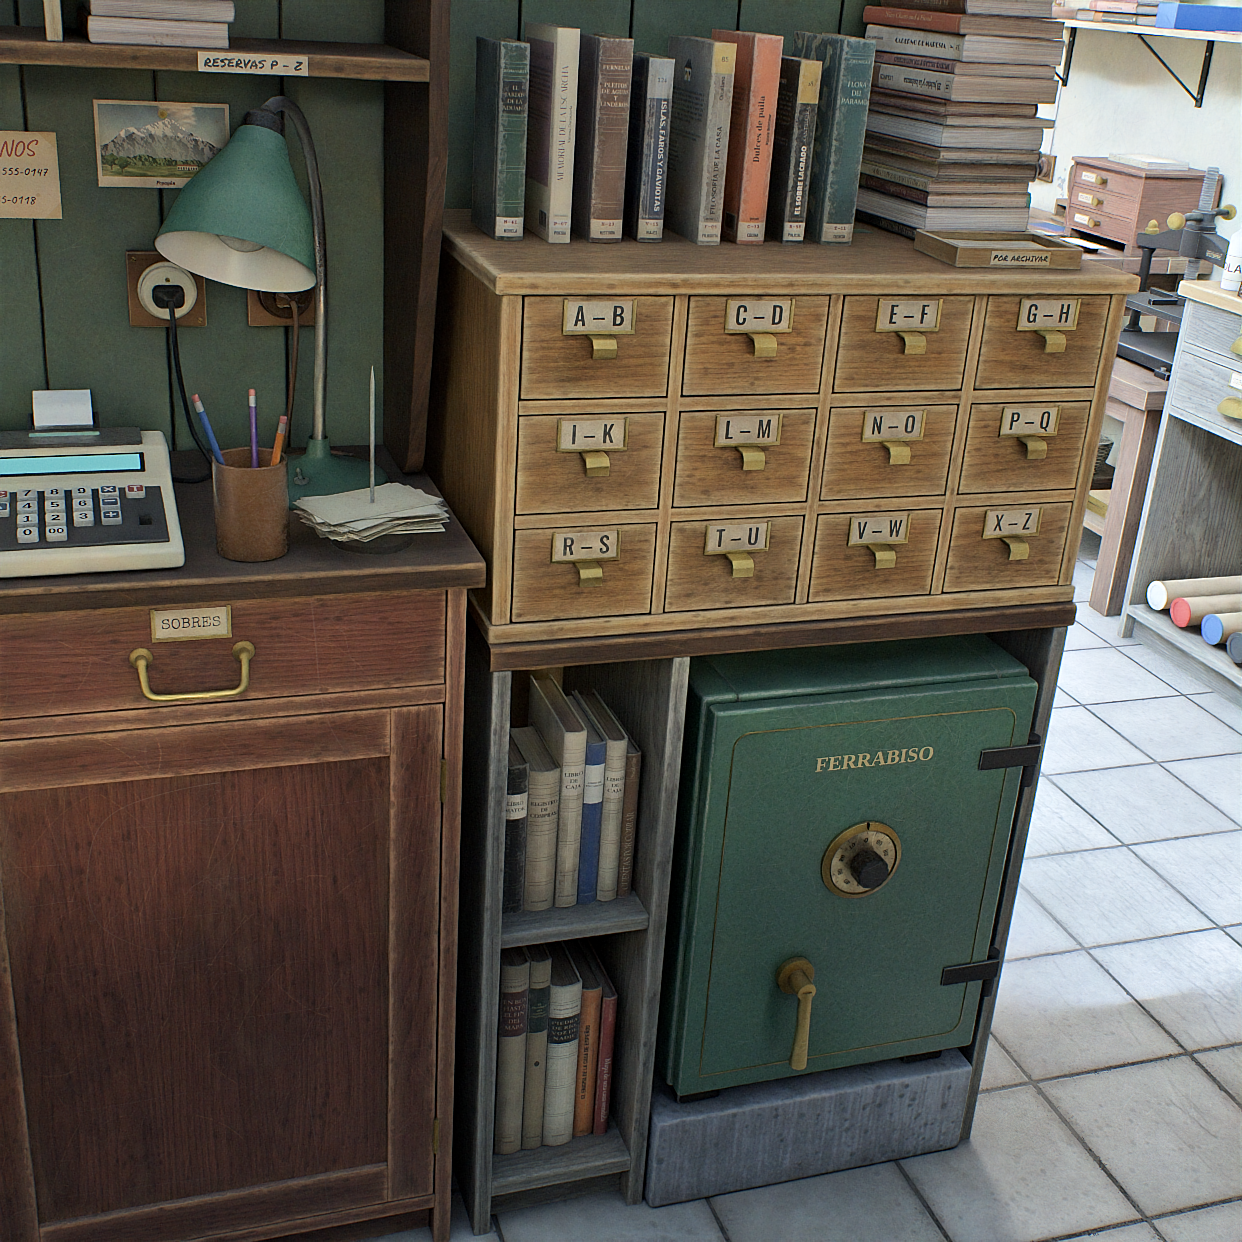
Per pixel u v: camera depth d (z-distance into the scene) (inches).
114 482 62.31
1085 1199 82.17
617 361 61.56
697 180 67.20
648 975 73.98
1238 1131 87.94
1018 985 99.56
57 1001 64.77
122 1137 68.47
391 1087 71.72
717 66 64.81
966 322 65.92
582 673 80.87
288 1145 71.55
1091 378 69.08
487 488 63.46
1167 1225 80.81
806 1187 81.67
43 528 58.57
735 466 65.11
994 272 65.98
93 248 68.72
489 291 60.93
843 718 70.31
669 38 69.29
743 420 64.34
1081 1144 86.10
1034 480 70.28
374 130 70.55
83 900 63.32
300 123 61.45
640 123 65.93
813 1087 80.51
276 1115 70.67
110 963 64.86
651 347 61.79
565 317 60.06
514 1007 74.40
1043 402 68.88
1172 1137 87.12
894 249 70.01
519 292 58.85
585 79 65.42
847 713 70.27
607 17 71.87
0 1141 66.18
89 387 71.01
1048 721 75.71
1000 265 67.07
